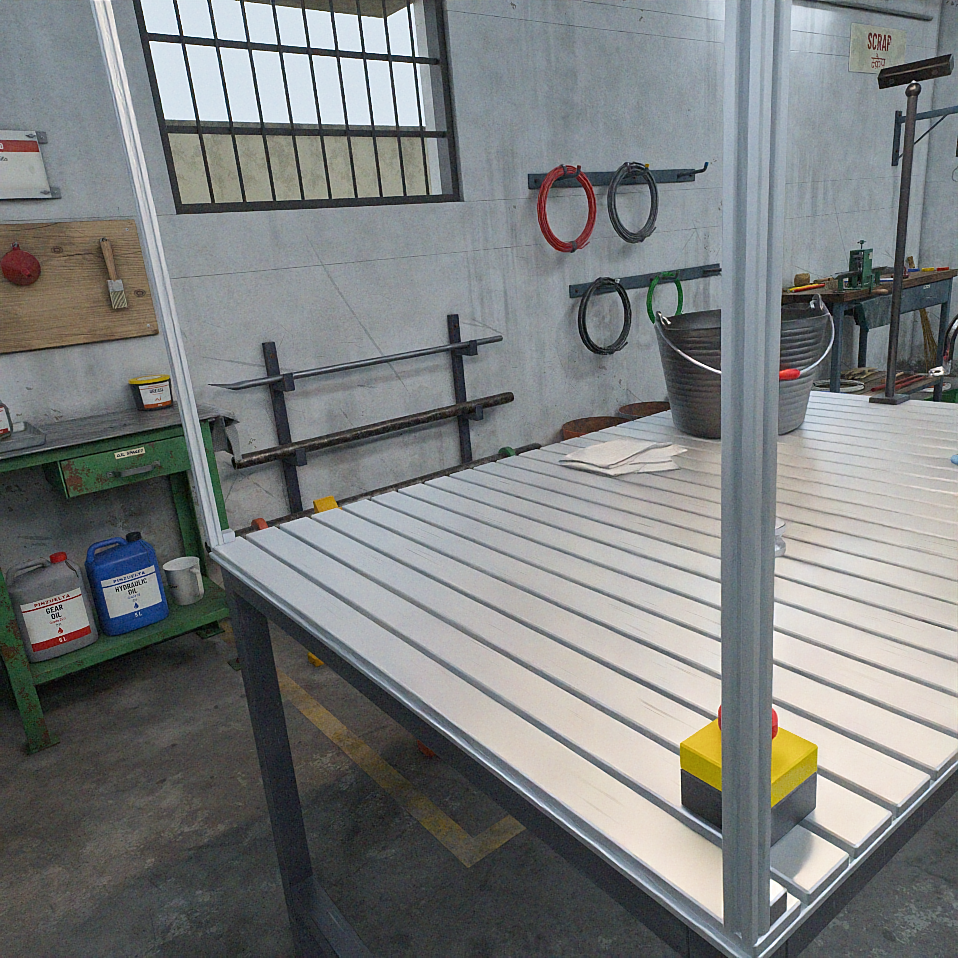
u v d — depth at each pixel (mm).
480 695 742
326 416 3041
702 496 1230
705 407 1526
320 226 2890
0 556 2438
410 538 1175
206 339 2705
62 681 2599
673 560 1003
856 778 591
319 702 2326
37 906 1678
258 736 1291
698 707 696
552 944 1465
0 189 2257
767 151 337
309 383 2972
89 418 2469
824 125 4780
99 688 2531
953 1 5303
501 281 3458
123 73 1019
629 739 658
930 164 5628
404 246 3123
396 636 892
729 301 364
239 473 2864
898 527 1047
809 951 1410
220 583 2894
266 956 1499
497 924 1518
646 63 3770
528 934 1490
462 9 3101
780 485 1248
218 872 1715
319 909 1313
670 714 687
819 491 1205
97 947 1560
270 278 2807
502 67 3264
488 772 687
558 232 3614
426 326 3255
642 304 4059
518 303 3541
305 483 3036
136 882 1712
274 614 1064
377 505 1335
